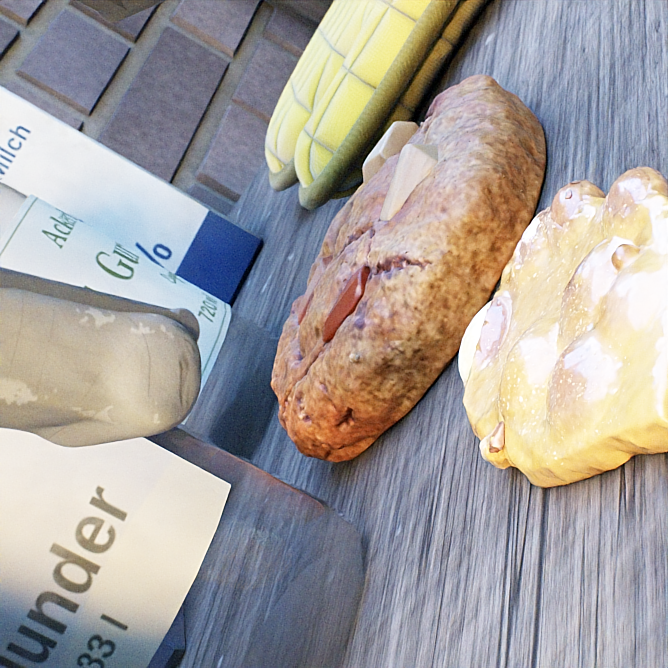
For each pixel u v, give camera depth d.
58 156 0.584
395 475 0.268
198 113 1.147
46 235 0.395
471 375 0.233
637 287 0.186
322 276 0.302
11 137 0.579
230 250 0.600
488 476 0.224
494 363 0.228
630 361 0.180
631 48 0.275
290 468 0.348
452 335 0.269
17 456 0.227
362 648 0.235
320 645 0.255
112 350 0.133
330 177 0.431
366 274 0.282
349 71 0.432
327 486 0.308
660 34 0.263
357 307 0.279
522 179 0.275
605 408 0.180
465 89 0.307
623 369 0.180
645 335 0.180
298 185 0.609
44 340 0.127
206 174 1.092
